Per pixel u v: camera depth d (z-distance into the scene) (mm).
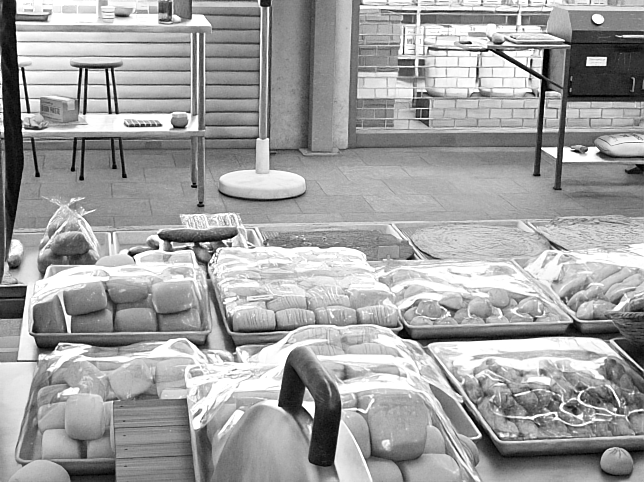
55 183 7698
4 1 2562
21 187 7578
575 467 2471
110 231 6702
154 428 2195
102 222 6870
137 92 8628
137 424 2209
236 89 8733
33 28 6824
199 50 7028
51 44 8464
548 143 9176
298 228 4169
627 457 2437
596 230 4222
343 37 8705
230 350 3030
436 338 3142
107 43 8530
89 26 6868
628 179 8217
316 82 8590
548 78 8052
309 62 8711
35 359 2942
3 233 2866
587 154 8071
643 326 2833
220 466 1330
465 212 7285
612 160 7915
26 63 7655
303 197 7525
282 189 7440
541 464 2479
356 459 1092
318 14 8478
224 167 8242
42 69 8495
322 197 7538
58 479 2263
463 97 9020
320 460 1072
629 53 7734
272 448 1145
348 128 8895
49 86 8531
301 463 1084
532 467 2466
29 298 3358
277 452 1132
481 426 2645
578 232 4196
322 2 8463
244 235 3748
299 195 7556
